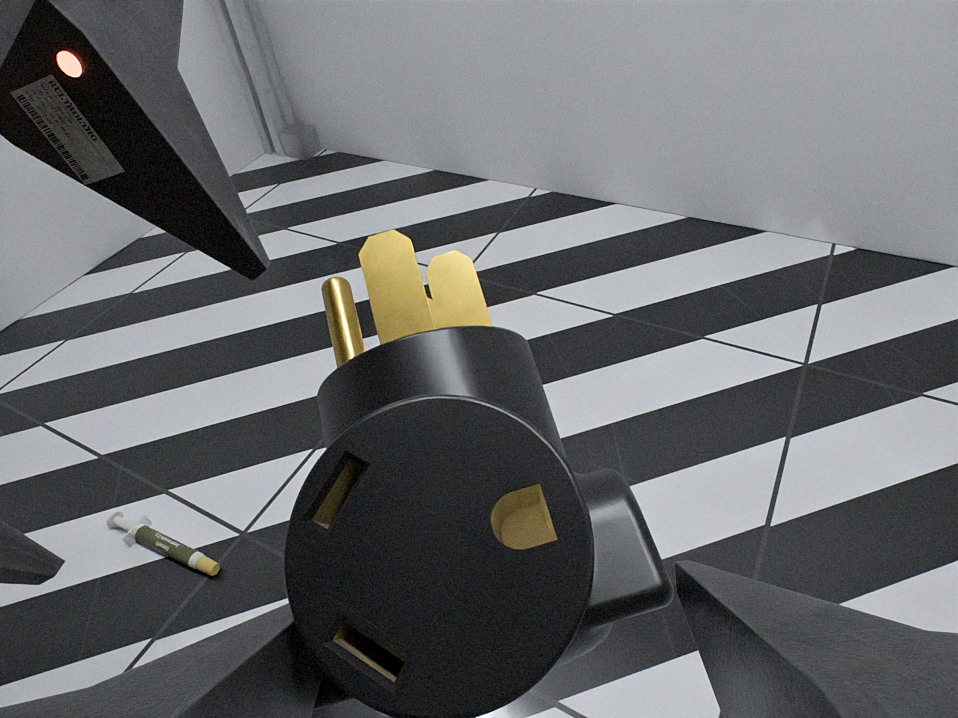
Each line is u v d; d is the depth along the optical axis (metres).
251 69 0.800
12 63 0.115
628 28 0.583
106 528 0.465
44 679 0.389
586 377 0.527
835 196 0.593
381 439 0.093
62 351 0.620
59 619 0.417
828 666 0.059
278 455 0.499
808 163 0.585
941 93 0.501
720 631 0.084
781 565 0.396
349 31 0.736
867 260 0.601
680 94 0.600
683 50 0.572
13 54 0.114
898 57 0.499
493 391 0.124
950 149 0.523
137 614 0.414
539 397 0.134
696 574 0.098
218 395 0.554
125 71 0.116
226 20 0.767
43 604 0.426
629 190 0.696
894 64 0.503
